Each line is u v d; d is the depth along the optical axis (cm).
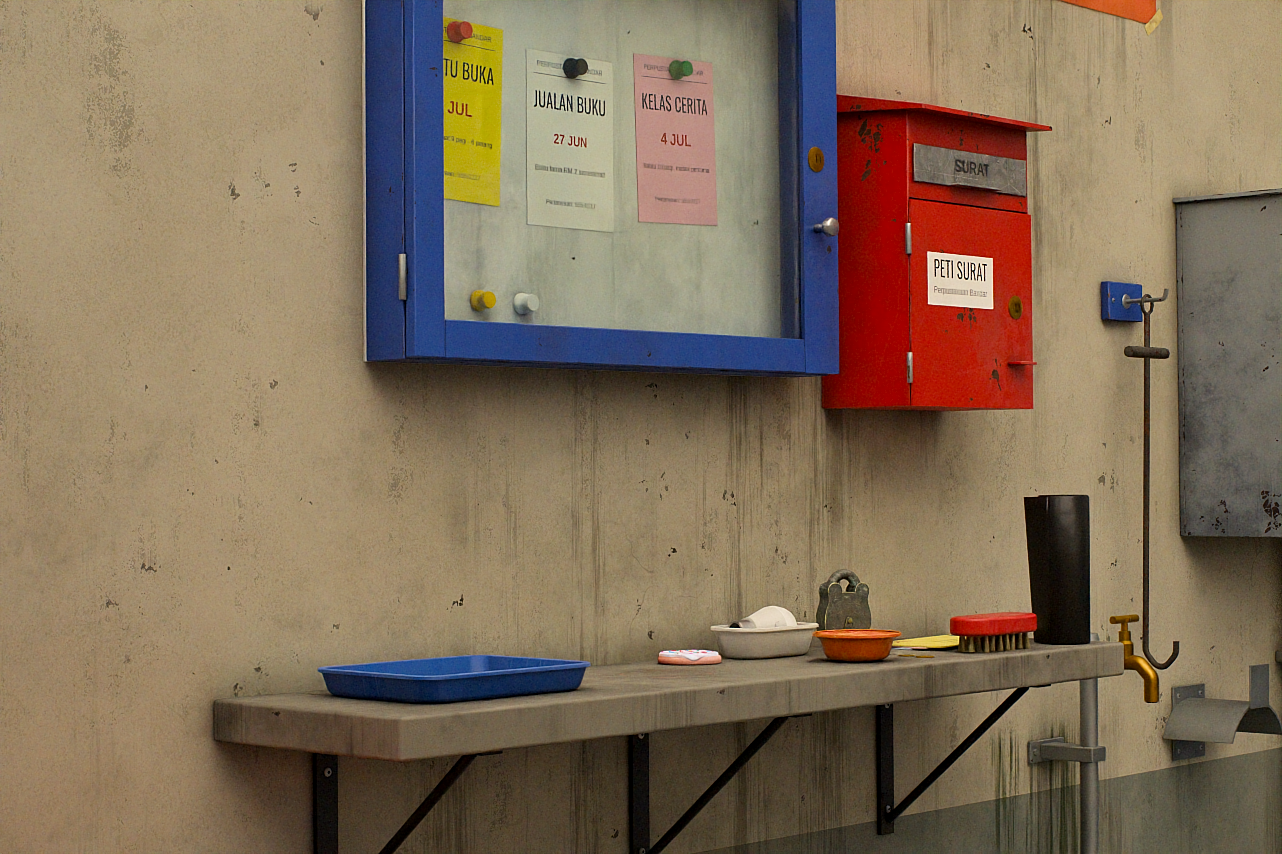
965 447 354.8
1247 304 389.9
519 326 277.0
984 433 358.3
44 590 240.6
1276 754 420.4
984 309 332.2
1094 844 361.1
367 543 271.3
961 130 330.1
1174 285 398.6
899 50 345.1
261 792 259.7
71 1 244.2
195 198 255.0
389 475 273.9
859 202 326.3
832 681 283.3
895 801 340.8
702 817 311.2
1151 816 390.2
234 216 258.7
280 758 261.7
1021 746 363.7
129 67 249.2
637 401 303.9
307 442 265.4
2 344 237.7
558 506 293.4
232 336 258.2
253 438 260.0
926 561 347.2
